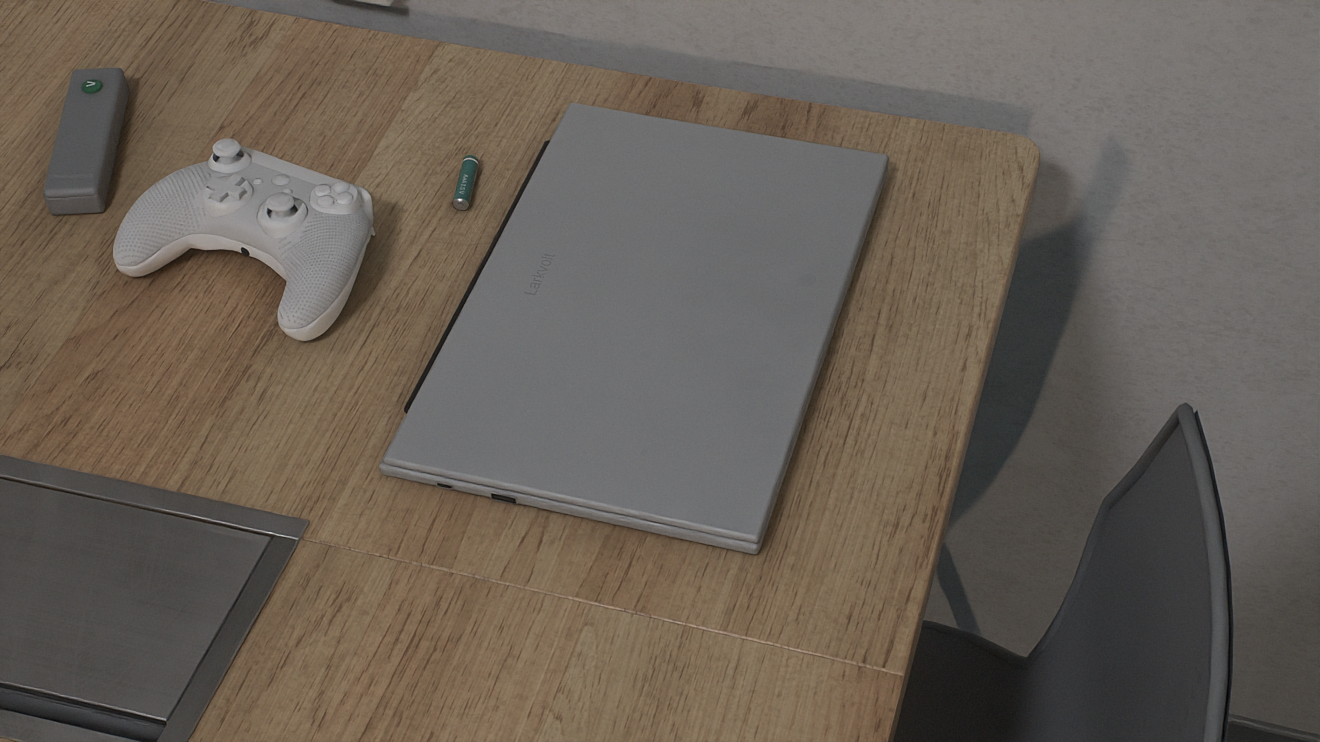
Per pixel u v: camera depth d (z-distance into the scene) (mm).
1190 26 1189
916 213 1182
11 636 989
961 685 1260
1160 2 1183
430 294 1150
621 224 1160
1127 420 1460
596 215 1166
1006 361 1451
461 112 1267
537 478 1025
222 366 1116
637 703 946
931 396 1078
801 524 1019
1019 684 1228
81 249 1188
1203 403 1423
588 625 979
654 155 1202
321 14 1399
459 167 1229
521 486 1022
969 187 1196
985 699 1245
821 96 1314
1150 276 1347
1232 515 1503
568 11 1326
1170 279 1343
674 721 938
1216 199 1281
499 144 1243
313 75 1298
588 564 1006
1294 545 1508
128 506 1045
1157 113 1243
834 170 1186
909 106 1298
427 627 983
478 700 951
